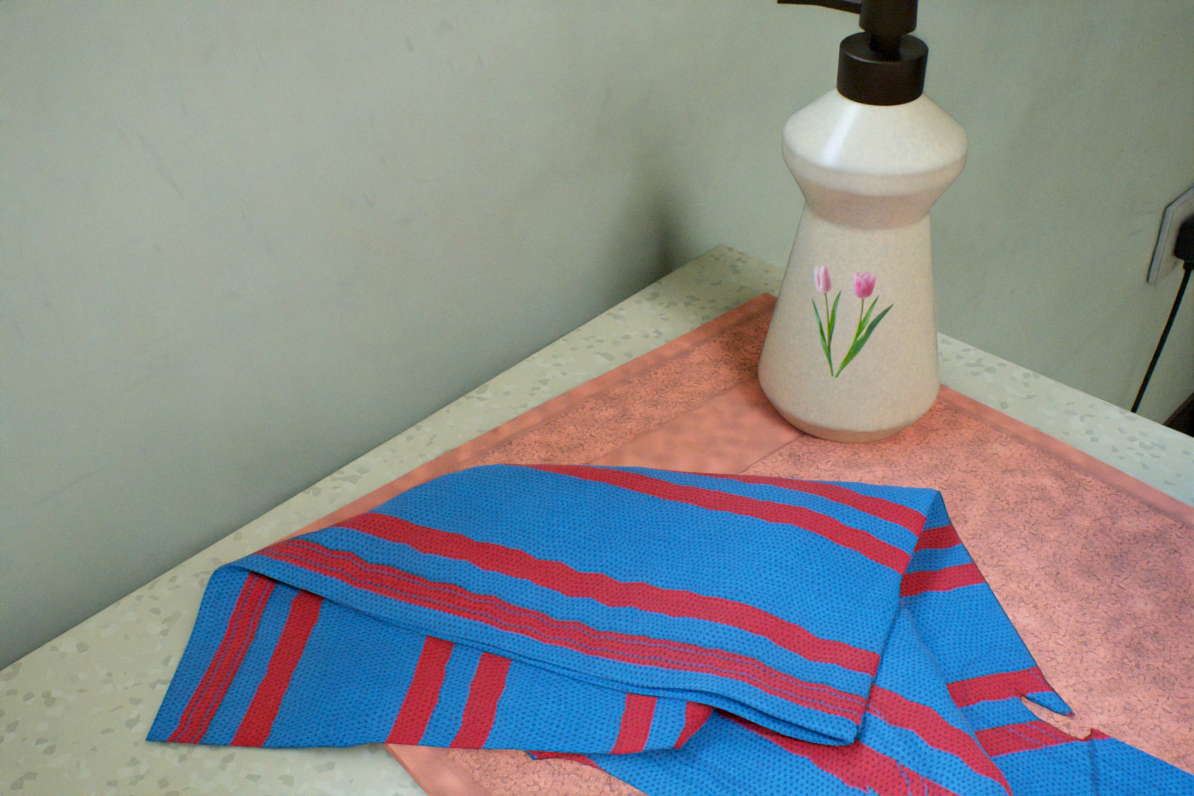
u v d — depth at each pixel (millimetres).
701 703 418
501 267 608
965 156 483
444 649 450
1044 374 1219
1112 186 1159
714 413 561
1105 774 405
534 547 473
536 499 489
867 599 448
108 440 486
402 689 438
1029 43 925
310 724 430
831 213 492
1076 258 1163
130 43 432
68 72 420
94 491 490
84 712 441
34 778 420
